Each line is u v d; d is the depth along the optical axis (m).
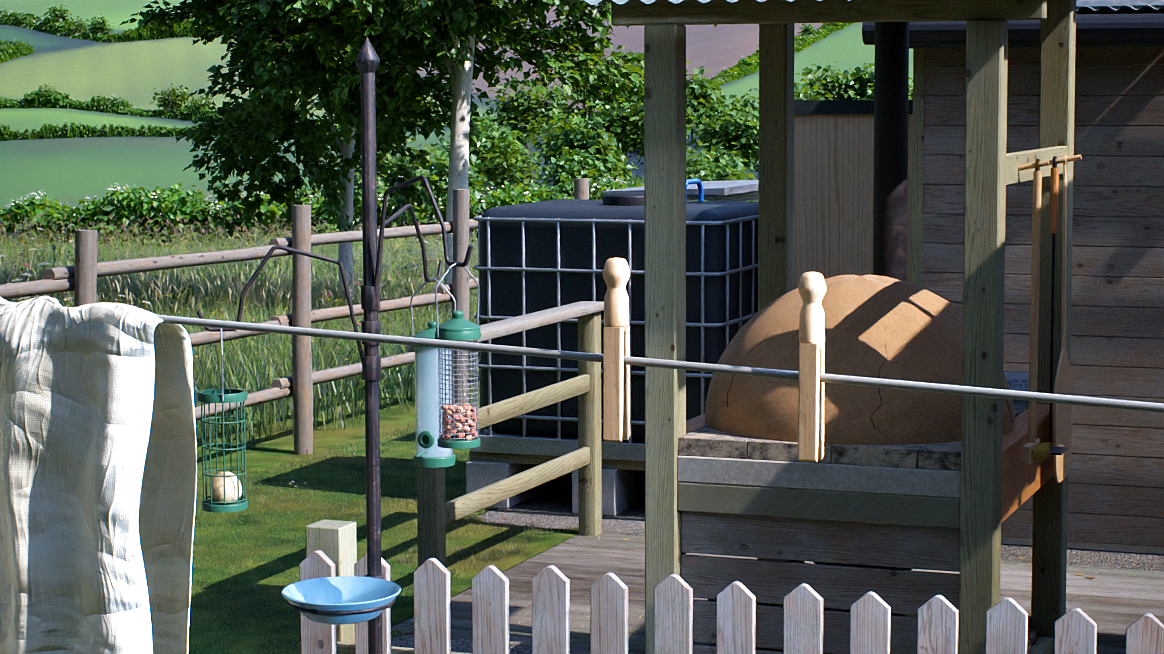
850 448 6.090
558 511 10.163
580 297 10.027
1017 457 6.243
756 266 10.223
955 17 5.883
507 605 4.382
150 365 1.509
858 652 4.136
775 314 6.376
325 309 12.121
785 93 7.125
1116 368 9.156
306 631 4.534
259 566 8.999
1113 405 1.282
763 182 7.176
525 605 8.312
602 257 9.973
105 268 10.150
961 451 5.968
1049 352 6.910
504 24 18.138
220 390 3.978
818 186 10.134
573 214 10.020
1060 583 6.967
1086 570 8.874
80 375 1.529
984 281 5.901
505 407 8.709
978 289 5.909
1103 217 9.117
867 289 6.345
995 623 4.041
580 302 9.545
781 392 6.191
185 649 1.530
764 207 7.183
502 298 10.159
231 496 3.934
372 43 18.132
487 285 10.159
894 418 6.105
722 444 6.216
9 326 1.522
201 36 20.003
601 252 9.972
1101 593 8.469
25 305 1.524
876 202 6.771
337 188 20.314
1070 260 6.923
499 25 18.155
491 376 10.213
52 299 1.522
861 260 10.098
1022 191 9.220
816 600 4.154
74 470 1.532
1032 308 6.135
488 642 4.395
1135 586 8.586
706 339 9.844
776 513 6.170
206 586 8.635
